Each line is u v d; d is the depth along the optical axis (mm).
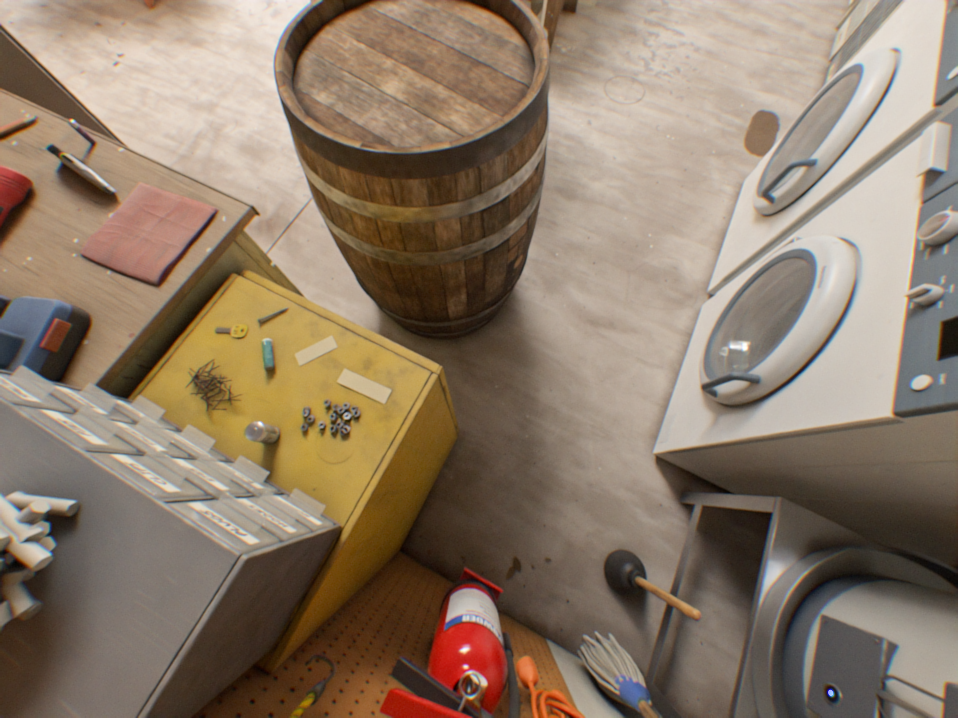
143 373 598
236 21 2204
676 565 1237
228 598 289
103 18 2219
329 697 466
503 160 729
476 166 701
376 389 562
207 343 590
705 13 2209
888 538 989
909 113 853
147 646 269
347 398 559
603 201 1745
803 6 2227
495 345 1504
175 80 2035
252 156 1848
